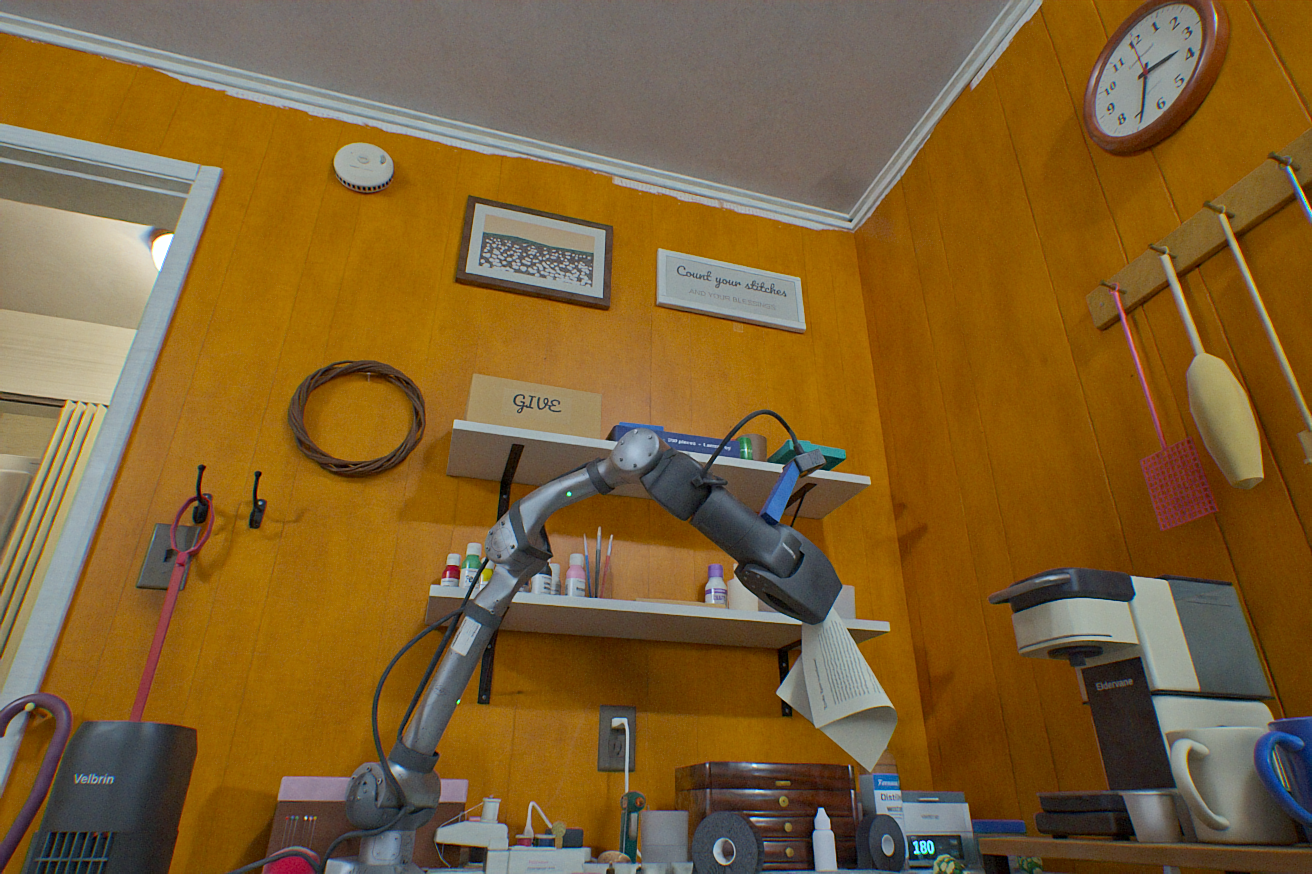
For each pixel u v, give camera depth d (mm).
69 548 1265
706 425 1764
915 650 1665
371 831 929
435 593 1207
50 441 2437
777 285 2000
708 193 2080
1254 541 1007
